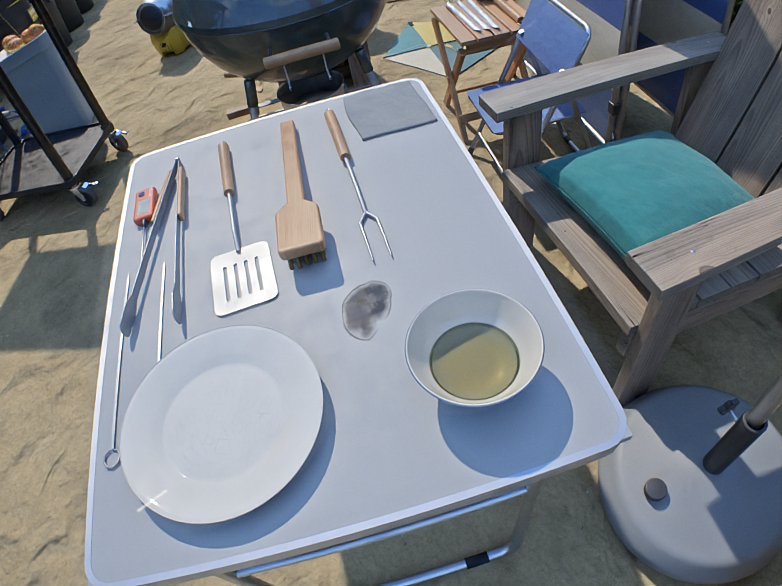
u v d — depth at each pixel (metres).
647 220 0.997
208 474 0.530
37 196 2.235
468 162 0.811
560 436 0.513
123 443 0.551
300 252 0.679
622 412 0.517
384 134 0.891
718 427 1.019
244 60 1.155
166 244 0.793
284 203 0.812
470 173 0.793
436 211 0.749
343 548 0.685
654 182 1.046
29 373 1.555
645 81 1.809
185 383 0.608
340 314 0.655
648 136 1.204
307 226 0.700
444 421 0.543
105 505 0.529
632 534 0.958
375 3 1.172
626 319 0.973
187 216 0.830
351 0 1.094
